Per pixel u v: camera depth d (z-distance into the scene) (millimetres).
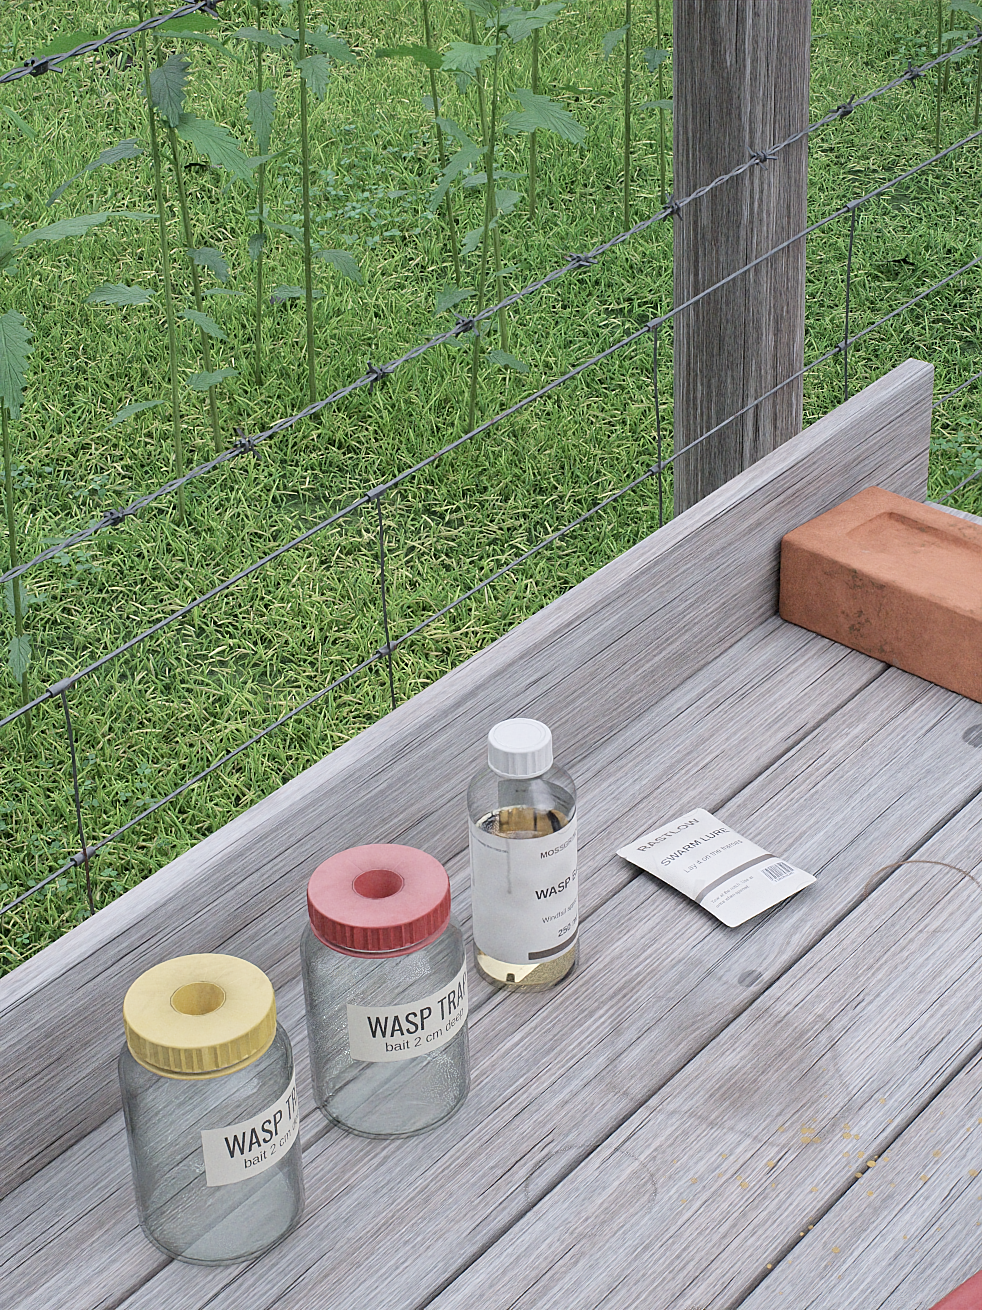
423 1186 1326
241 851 1397
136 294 3495
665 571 1663
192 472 1615
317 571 3439
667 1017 1434
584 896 1531
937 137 4643
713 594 1721
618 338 4087
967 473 3584
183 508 3587
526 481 3662
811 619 1770
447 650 3304
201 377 3552
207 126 3319
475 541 3517
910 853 1565
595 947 1489
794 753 1652
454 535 3562
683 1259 1276
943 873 1539
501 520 3572
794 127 2073
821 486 1796
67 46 3219
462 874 1553
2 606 3412
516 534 3551
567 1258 1280
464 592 3398
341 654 3265
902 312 4117
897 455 1874
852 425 1805
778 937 1492
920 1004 1437
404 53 3572
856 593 1731
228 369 3585
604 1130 1360
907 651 1719
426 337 4092
